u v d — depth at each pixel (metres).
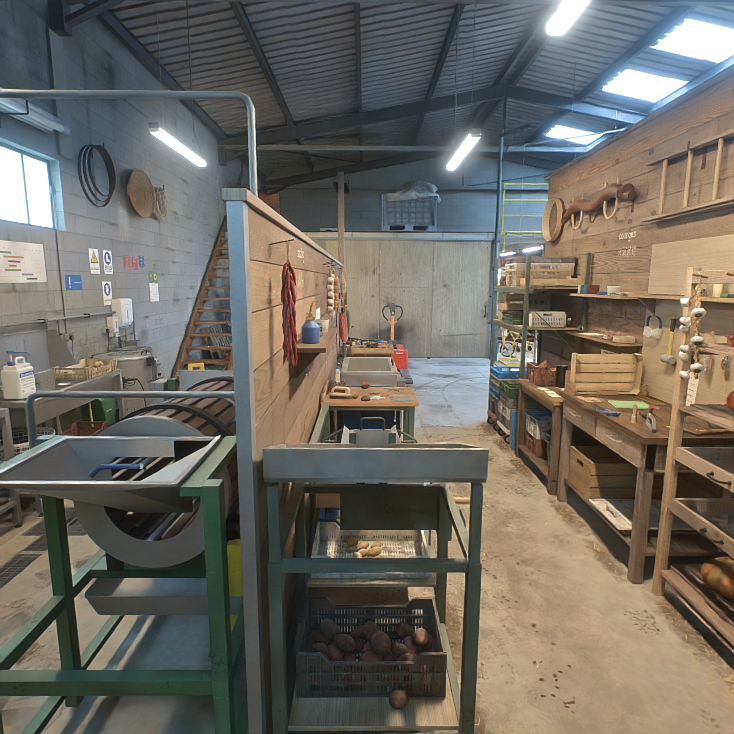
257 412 1.405
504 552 3.136
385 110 10.251
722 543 2.198
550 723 1.922
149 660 2.232
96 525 1.837
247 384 1.297
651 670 2.186
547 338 5.755
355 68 8.509
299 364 2.070
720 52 7.958
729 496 2.734
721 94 2.956
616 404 3.321
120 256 6.238
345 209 14.892
